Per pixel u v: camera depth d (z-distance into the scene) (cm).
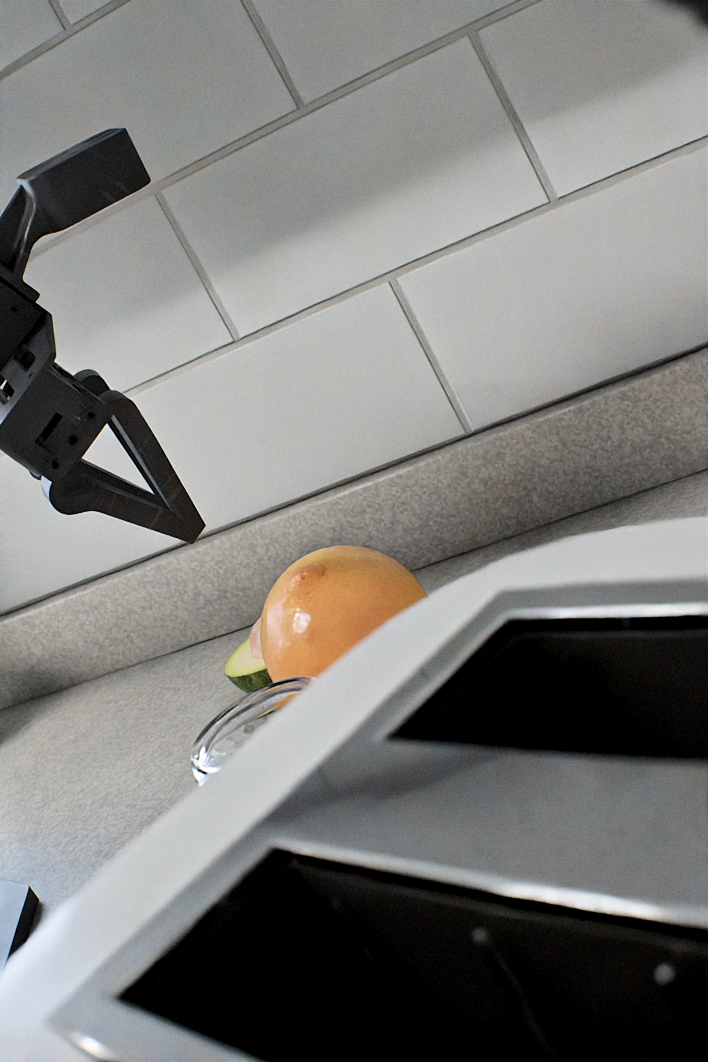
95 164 55.9
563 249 73.2
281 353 80.5
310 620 64.2
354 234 76.1
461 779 18.8
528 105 70.2
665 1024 15.4
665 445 75.3
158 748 78.0
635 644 21.1
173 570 88.1
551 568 23.8
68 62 76.0
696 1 10.2
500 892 16.2
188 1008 18.8
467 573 79.0
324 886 19.5
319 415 81.6
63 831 74.0
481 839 17.2
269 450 83.6
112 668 93.1
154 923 19.2
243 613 88.1
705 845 14.9
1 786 84.5
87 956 19.4
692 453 75.0
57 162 56.2
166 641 90.8
